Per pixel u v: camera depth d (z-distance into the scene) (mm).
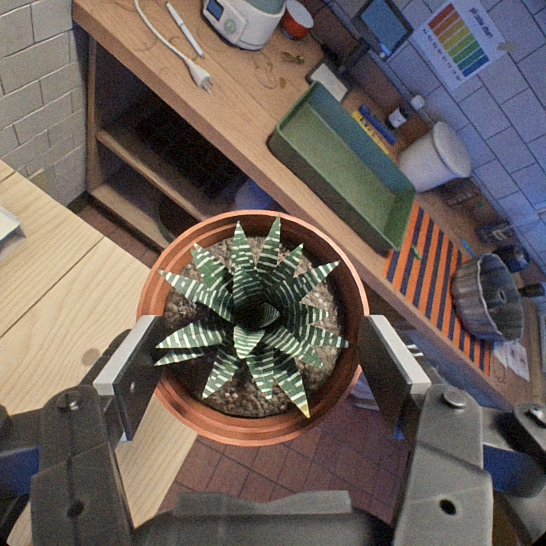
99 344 377
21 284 352
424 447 53
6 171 375
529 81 741
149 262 1300
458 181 1001
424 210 896
